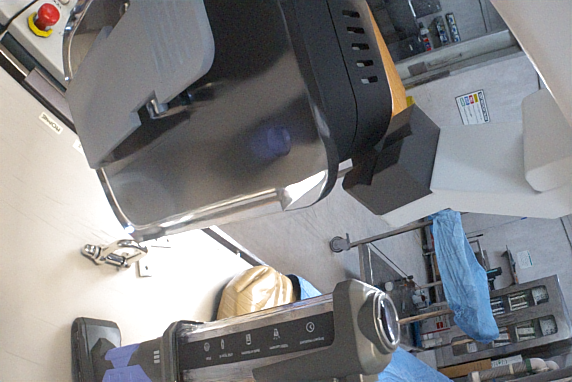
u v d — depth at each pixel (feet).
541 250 18.513
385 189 0.223
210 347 0.735
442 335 16.414
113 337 0.978
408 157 0.210
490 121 16.140
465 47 13.297
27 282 0.764
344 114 0.173
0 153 0.697
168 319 1.325
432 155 0.231
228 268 1.785
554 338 14.808
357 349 0.629
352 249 10.227
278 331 0.697
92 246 1.000
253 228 6.035
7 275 0.697
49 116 0.891
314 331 0.675
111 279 1.097
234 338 0.722
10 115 0.729
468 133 0.237
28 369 0.702
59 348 0.828
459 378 14.661
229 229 5.398
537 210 0.212
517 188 0.205
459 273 7.621
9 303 0.689
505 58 13.276
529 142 0.196
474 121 16.014
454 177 0.218
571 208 0.205
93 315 0.988
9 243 0.718
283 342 0.688
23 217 0.778
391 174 0.211
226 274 1.759
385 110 0.210
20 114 0.769
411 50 23.507
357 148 0.206
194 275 1.536
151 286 1.279
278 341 0.691
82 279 0.974
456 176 0.218
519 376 9.739
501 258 19.005
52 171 0.902
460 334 16.181
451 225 8.101
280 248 6.734
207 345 0.739
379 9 21.919
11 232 0.729
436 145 0.238
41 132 0.859
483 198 0.213
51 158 0.900
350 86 0.176
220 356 0.722
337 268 8.981
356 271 10.106
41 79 0.870
